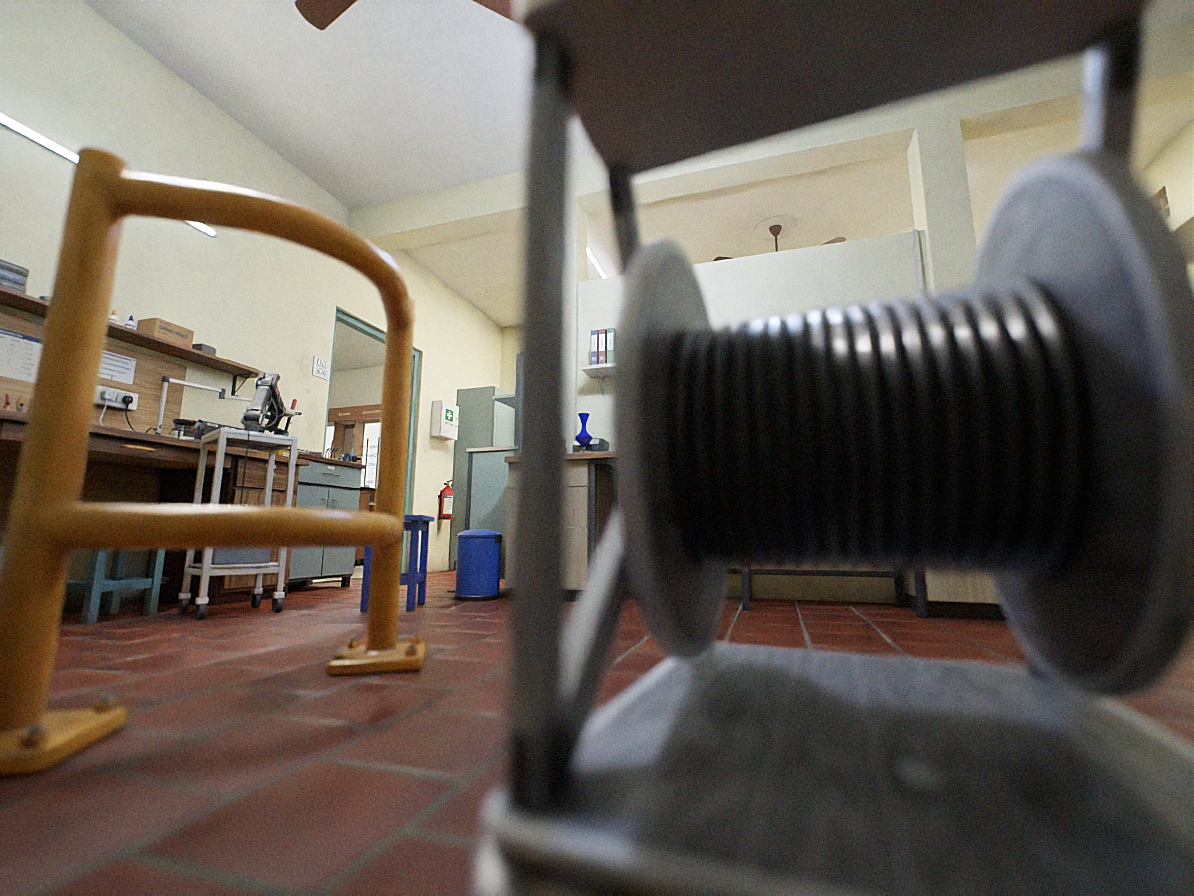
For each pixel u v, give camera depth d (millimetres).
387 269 1299
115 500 2721
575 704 439
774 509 582
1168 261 368
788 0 457
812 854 324
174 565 2798
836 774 434
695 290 802
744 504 583
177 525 934
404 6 2740
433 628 2023
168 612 2435
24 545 873
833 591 2915
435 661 1485
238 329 3439
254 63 3071
